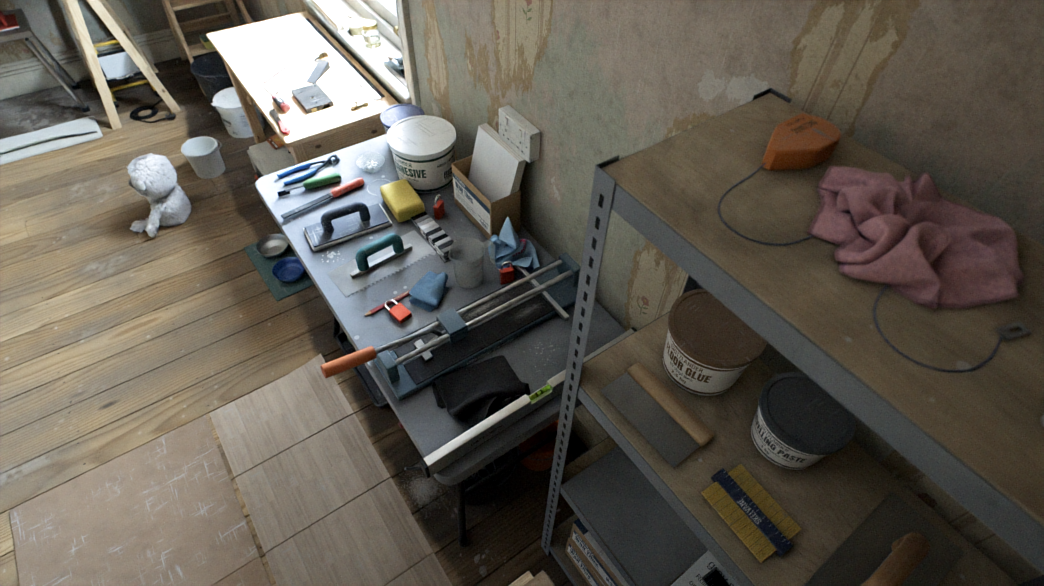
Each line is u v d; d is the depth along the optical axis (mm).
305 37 2467
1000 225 659
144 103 3485
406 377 1374
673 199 695
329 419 2173
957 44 675
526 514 1967
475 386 1376
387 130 1923
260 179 1863
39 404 2190
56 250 2697
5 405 2184
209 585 1802
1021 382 540
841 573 877
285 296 2551
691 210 683
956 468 495
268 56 2356
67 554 1852
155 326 2433
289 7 2963
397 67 2149
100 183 3007
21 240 2731
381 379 1394
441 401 1352
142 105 3471
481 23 1506
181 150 2958
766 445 968
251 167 3127
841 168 707
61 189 2969
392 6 2264
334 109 2131
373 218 1734
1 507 1945
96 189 2976
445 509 1970
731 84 950
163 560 1845
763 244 649
